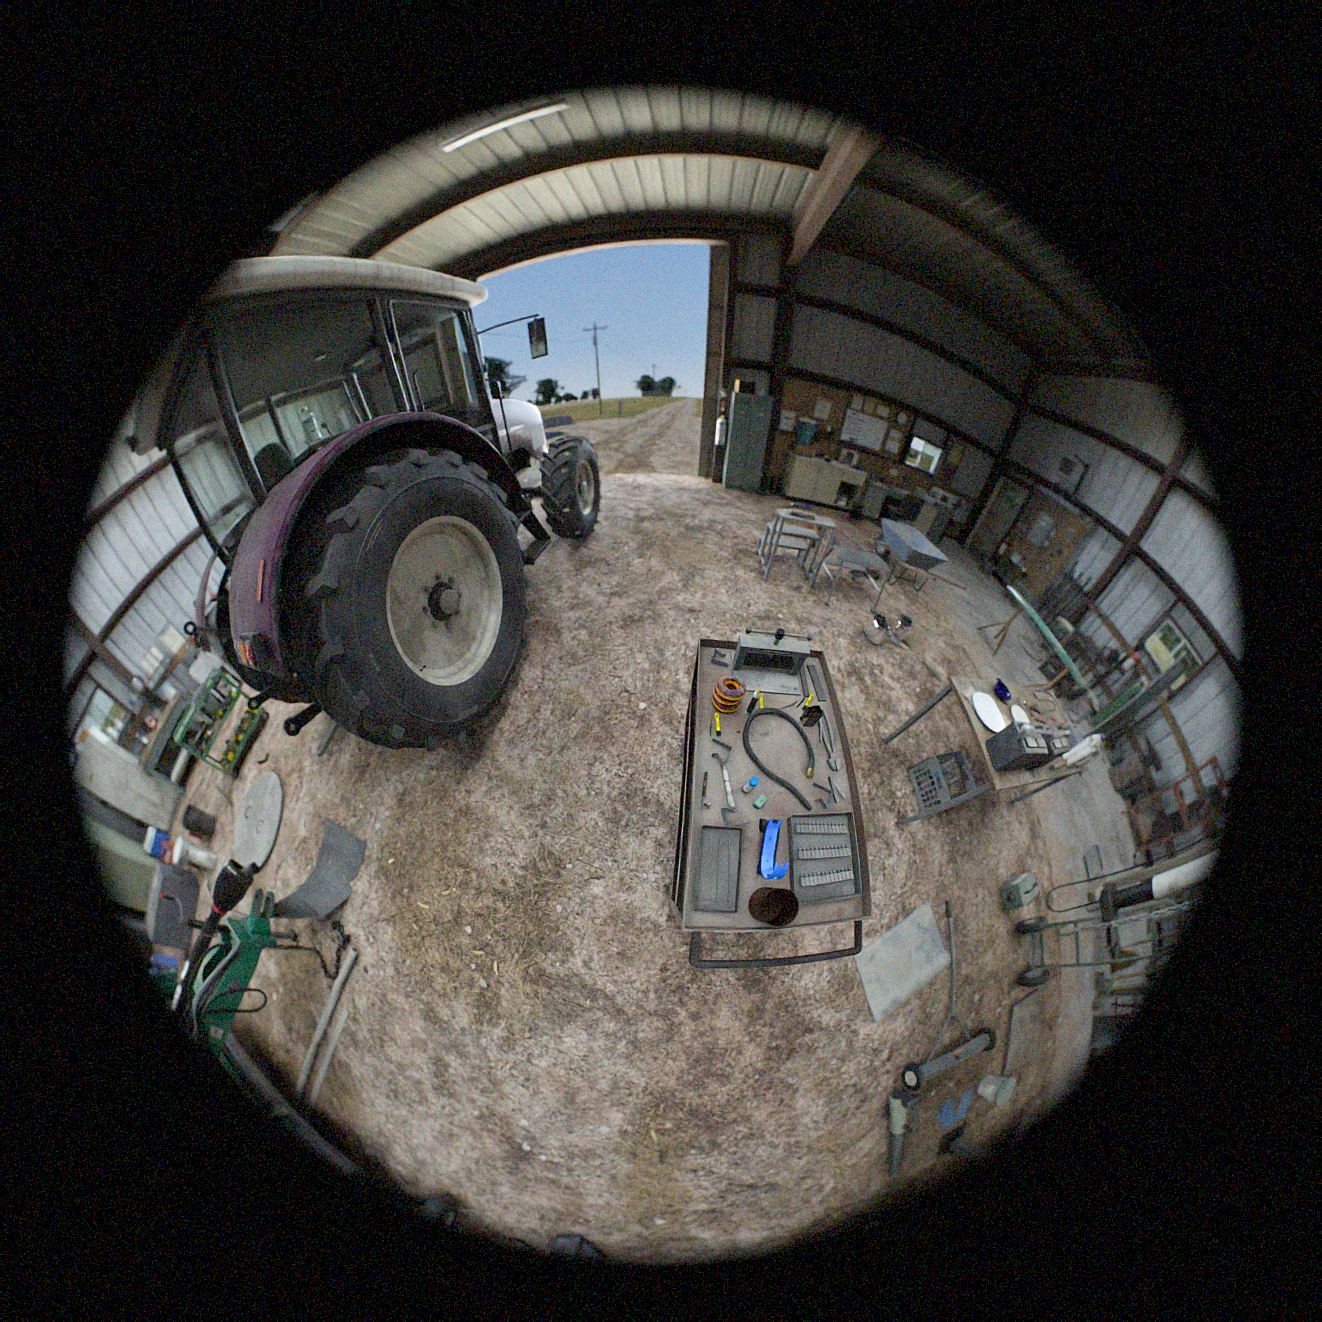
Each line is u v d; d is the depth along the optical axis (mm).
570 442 2489
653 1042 767
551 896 1237
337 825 1266
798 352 2950
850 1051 591
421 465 855
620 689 2056
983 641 2456
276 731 1665
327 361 584
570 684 2084
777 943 1067
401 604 1066
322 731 1734
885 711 1902
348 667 726
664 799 1585
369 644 798
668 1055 717
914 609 2743
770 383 3522
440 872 1240
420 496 896
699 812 796
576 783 1638
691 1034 791
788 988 904
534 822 1483
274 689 1028
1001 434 2479
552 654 2265
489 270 1731
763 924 590
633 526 3706
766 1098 495
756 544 3426
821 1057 608
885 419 3313
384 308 448
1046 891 739
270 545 373
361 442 790
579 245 1609
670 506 4190
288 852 1035
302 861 1037
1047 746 668
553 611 2596
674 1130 402
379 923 963
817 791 816
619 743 1803
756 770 871
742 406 3577
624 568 3022
